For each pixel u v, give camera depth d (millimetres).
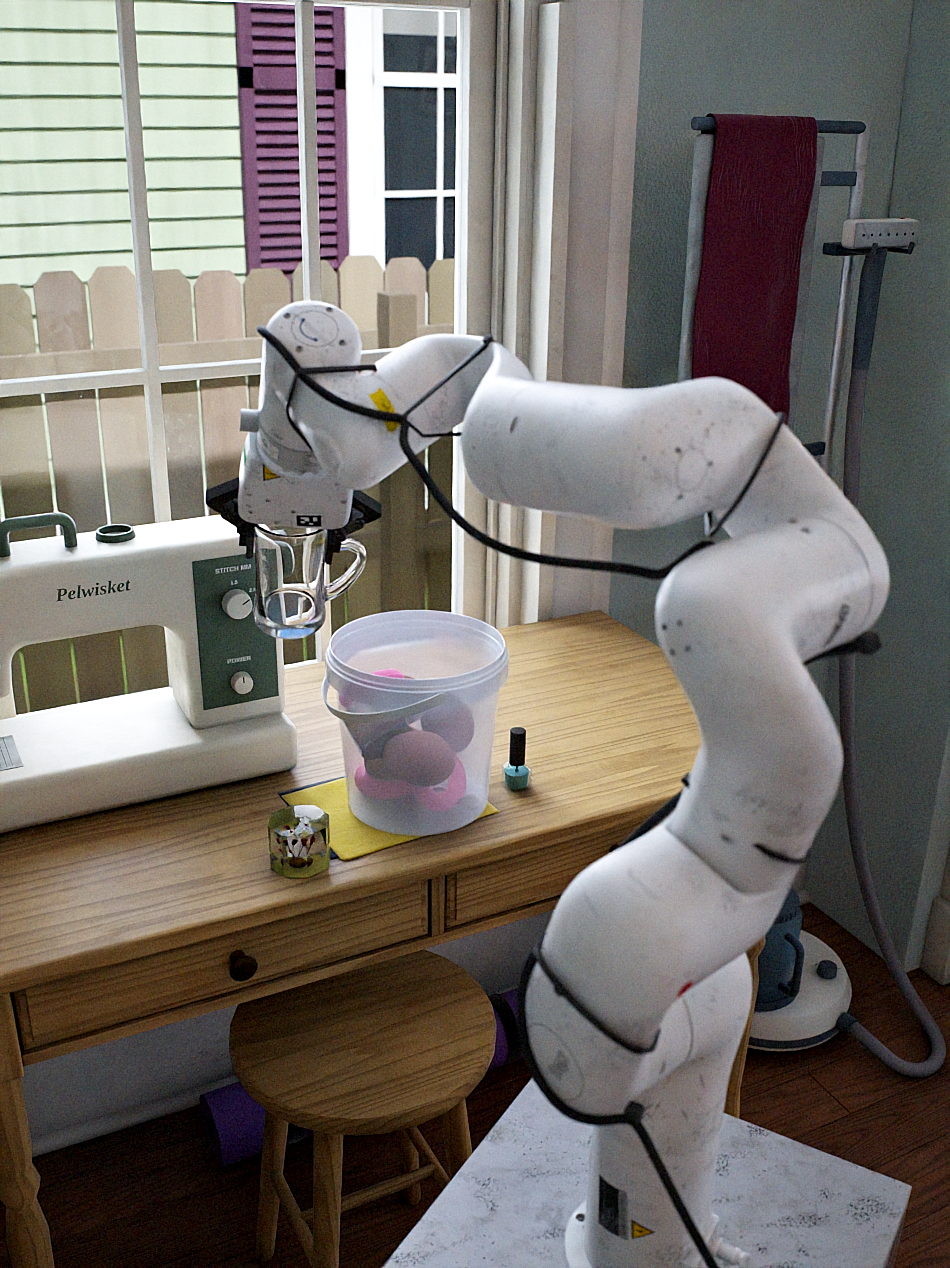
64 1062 1856
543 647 1835
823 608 718
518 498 817
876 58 1919
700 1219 921
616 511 751
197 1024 1945
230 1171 1856
